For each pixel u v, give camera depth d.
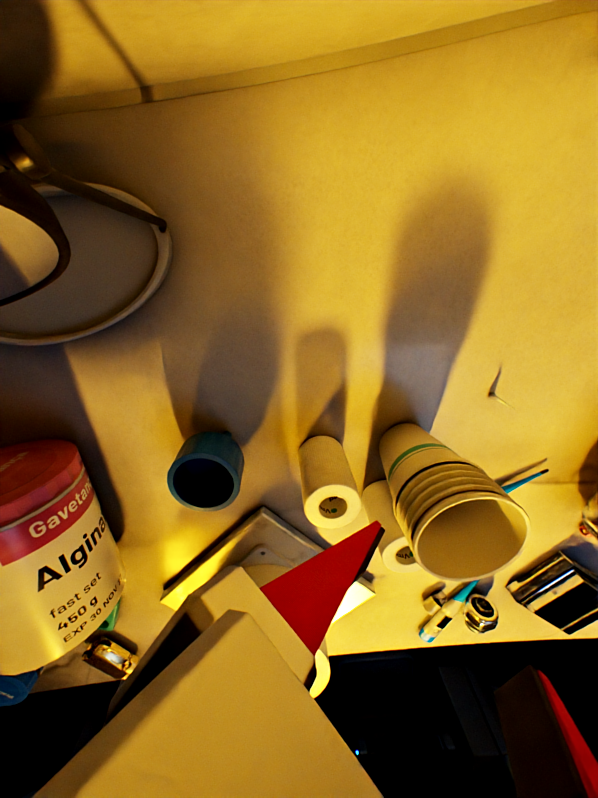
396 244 0.236
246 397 0.283
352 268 0.242
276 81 0.199
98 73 0.181
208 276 0.243
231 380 0.277
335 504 0.257
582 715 2.304
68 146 0.210
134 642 0.421
